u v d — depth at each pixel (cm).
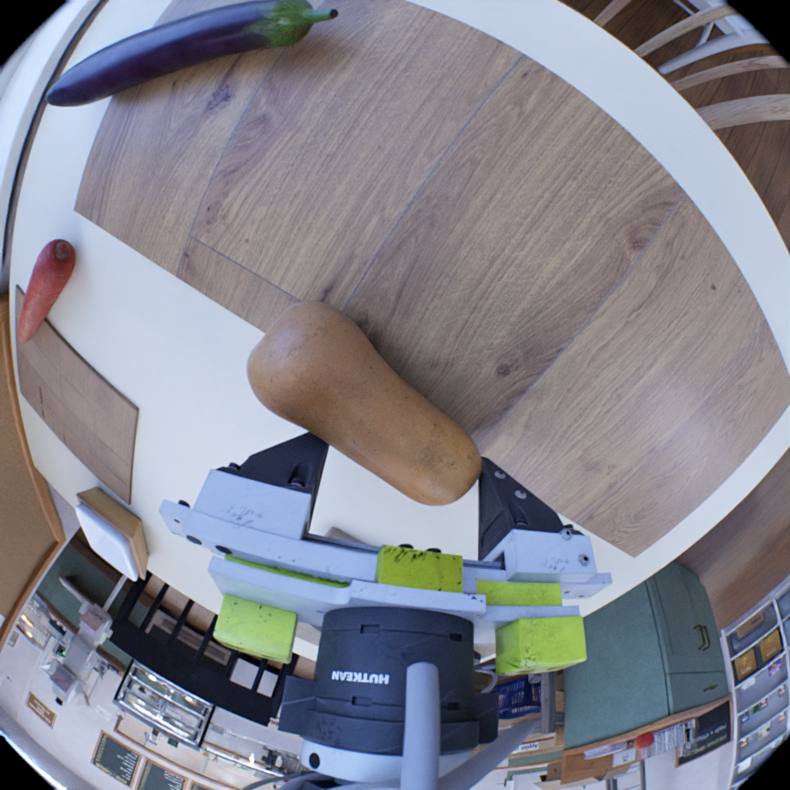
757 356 15.2
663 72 44.2
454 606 10.5
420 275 17.4
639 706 63.4
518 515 16.2
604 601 29.6
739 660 135.0
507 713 180.1
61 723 163.2
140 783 173.7
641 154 12.0
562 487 22.5
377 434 16.4
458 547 27.2
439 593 10.8
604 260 15.3
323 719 7.7
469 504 24.7
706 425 18.4
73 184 16.1
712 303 14.7
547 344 18.1
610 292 16.0
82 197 16.5
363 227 16.6
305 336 14.6
